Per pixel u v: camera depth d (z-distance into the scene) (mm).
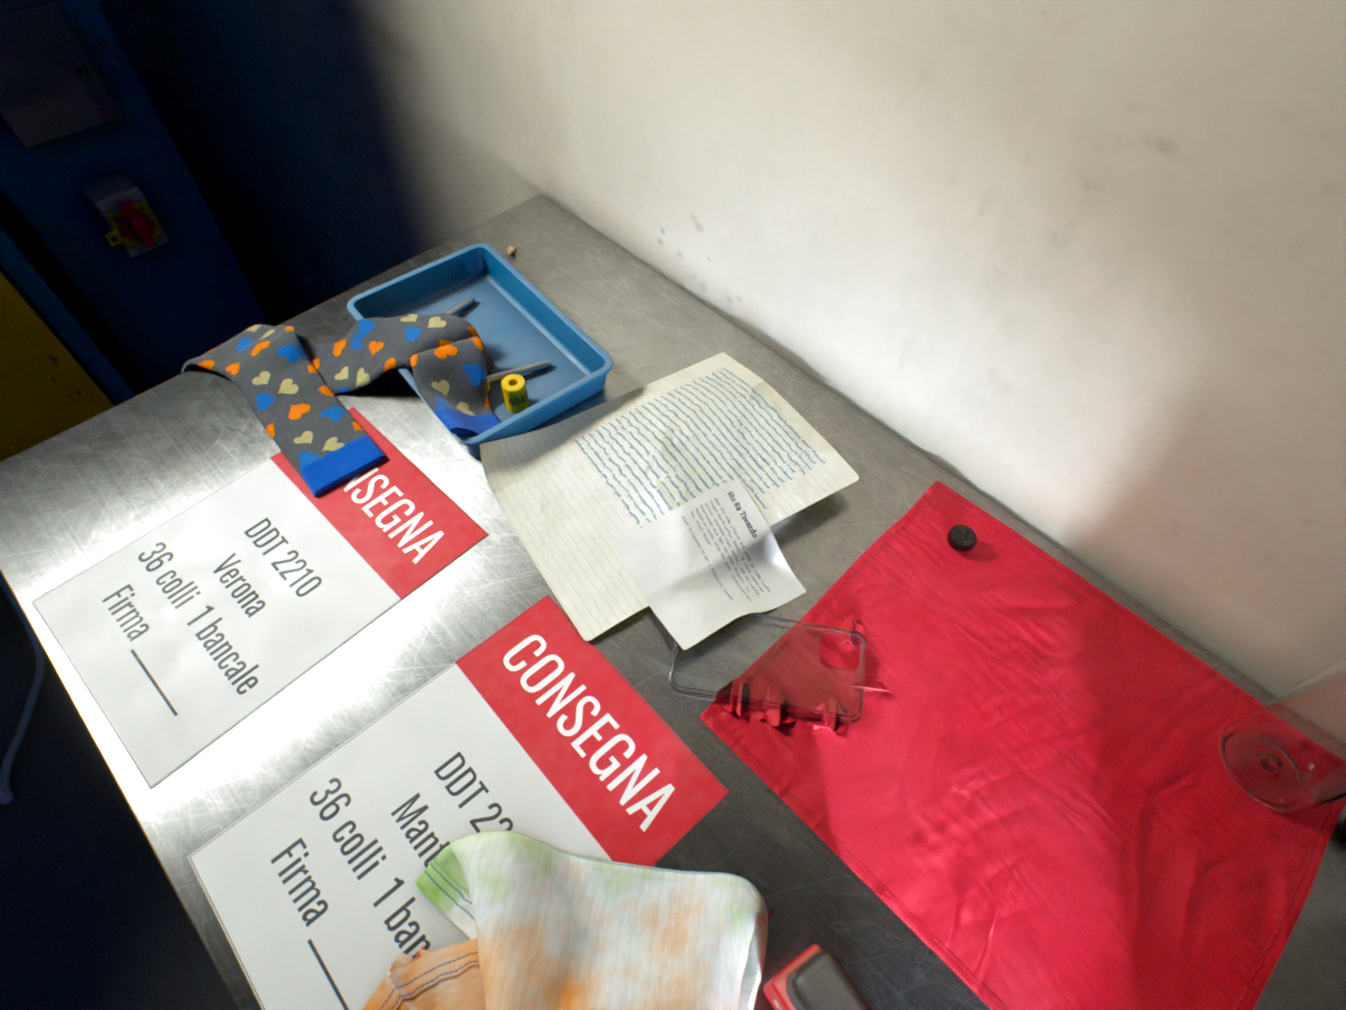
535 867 492
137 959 1253
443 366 716
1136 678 593
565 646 602
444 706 572
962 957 483
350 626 609
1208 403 506
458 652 598
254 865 507
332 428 719
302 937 484
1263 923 497
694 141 717
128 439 718
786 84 606
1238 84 403
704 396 728
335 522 666
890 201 597
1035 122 485
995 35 474
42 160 1390
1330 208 404
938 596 633
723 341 806
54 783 1411
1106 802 539
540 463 707
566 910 483
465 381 725
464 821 525
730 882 492
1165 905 502
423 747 554
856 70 555
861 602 628
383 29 1022
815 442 695
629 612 613
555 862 502
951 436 691
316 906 494
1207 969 482
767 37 594
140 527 661
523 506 679
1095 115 459
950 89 513
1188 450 534
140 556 643
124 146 1460
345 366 761
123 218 1455
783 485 665
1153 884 509
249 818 524
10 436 1393
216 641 600
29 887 1313
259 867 507
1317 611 533
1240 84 402
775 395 732
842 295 691
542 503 681
